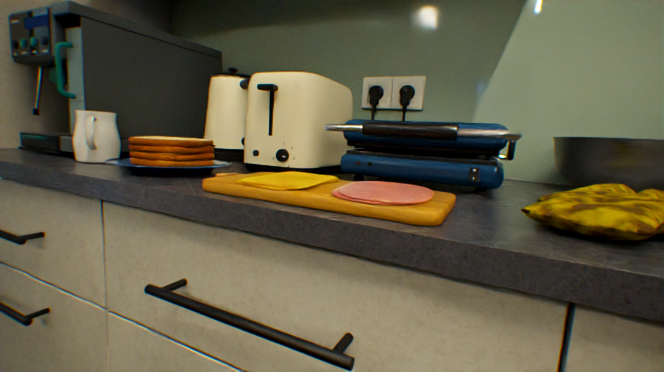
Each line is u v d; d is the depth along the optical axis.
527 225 0.340
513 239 0.285
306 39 0.996
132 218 0.487
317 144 0.637
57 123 0.959
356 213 0.337
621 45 0.684
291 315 0.378
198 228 0.429
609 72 0.696
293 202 0.367
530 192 0.595
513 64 0.770
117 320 0.531
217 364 0.440
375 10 0.897
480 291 0.286
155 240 0.469
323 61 0.979
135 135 0.818
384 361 0.333
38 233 0.597
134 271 0.498
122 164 0.507
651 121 0.675
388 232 0.296
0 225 0.680
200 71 0.967
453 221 0.339
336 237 0.319
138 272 0.494
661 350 0.237
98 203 0.521
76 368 0.604
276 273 0.381
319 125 0.636
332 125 0.552
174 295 0.401
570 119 0.734
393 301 0.322
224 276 0.418
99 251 0.533
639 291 0.223
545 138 0.758
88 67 0.711
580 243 0.285
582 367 0.259
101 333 0.555
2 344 0.736
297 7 0.998
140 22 1.137
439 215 0.314
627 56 0.681
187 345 0.468
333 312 0.353
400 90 0.857
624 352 0.246
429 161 0.545
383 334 0.330
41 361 0.662
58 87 0.694
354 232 0.310
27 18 0.734
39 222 0.608
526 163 0.779
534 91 0.758
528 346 0.274
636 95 0.681
